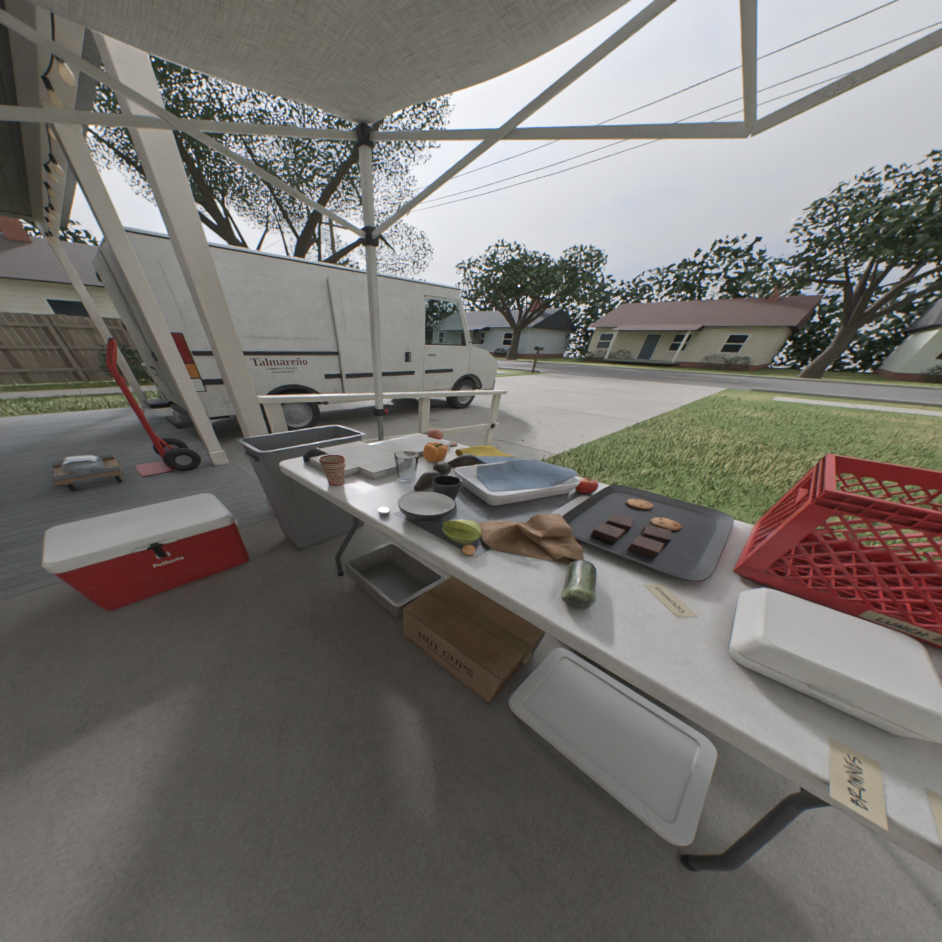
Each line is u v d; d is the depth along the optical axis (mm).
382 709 993
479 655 942
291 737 916
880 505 495
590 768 747
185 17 679
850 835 762
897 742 394
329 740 912
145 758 862
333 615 1324
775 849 737
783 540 590
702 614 575
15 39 1302
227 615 1309
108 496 2226
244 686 1046
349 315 3769
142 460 2871
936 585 658
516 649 963
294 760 867
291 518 1558
